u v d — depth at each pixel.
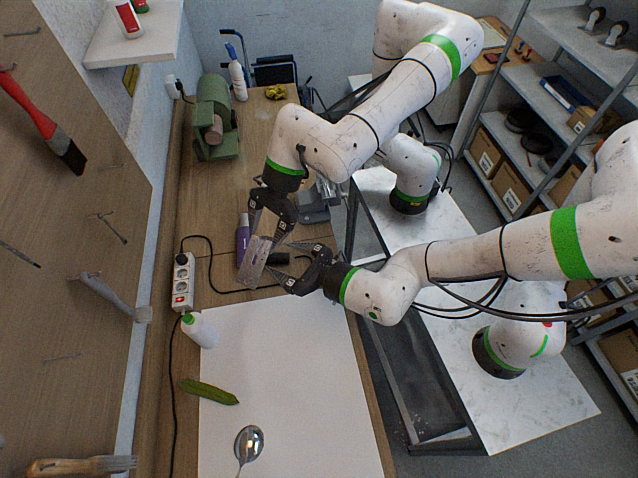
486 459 1.577
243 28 2.345
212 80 1.455
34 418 0.513
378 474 0.825
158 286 1.040
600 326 1.665
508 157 2.290
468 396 0.888
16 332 0.506
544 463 1.564
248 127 1.631
